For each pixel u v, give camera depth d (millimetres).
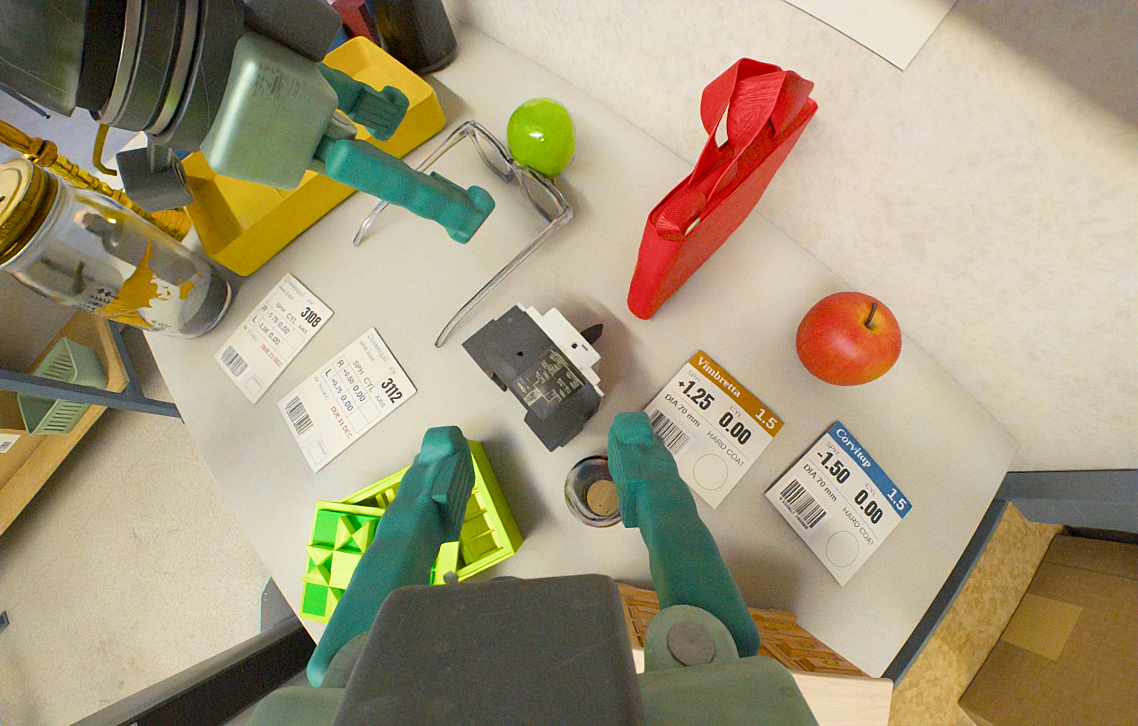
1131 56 94
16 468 981
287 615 824
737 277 287
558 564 239
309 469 261
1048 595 213
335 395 273
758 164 180
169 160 129
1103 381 167
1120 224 123
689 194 152
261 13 97
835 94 193
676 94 277
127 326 1364
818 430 254
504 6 330
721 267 290
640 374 270
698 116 278
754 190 217
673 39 242
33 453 1004
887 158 197
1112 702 148
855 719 131
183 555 1112
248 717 548
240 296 303
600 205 309
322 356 284
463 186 321
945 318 236
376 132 223
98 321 1126
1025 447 241
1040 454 233
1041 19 104
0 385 676
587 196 312
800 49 188
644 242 187
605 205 309
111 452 1219
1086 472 203
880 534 229
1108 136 110
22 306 998
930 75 149
